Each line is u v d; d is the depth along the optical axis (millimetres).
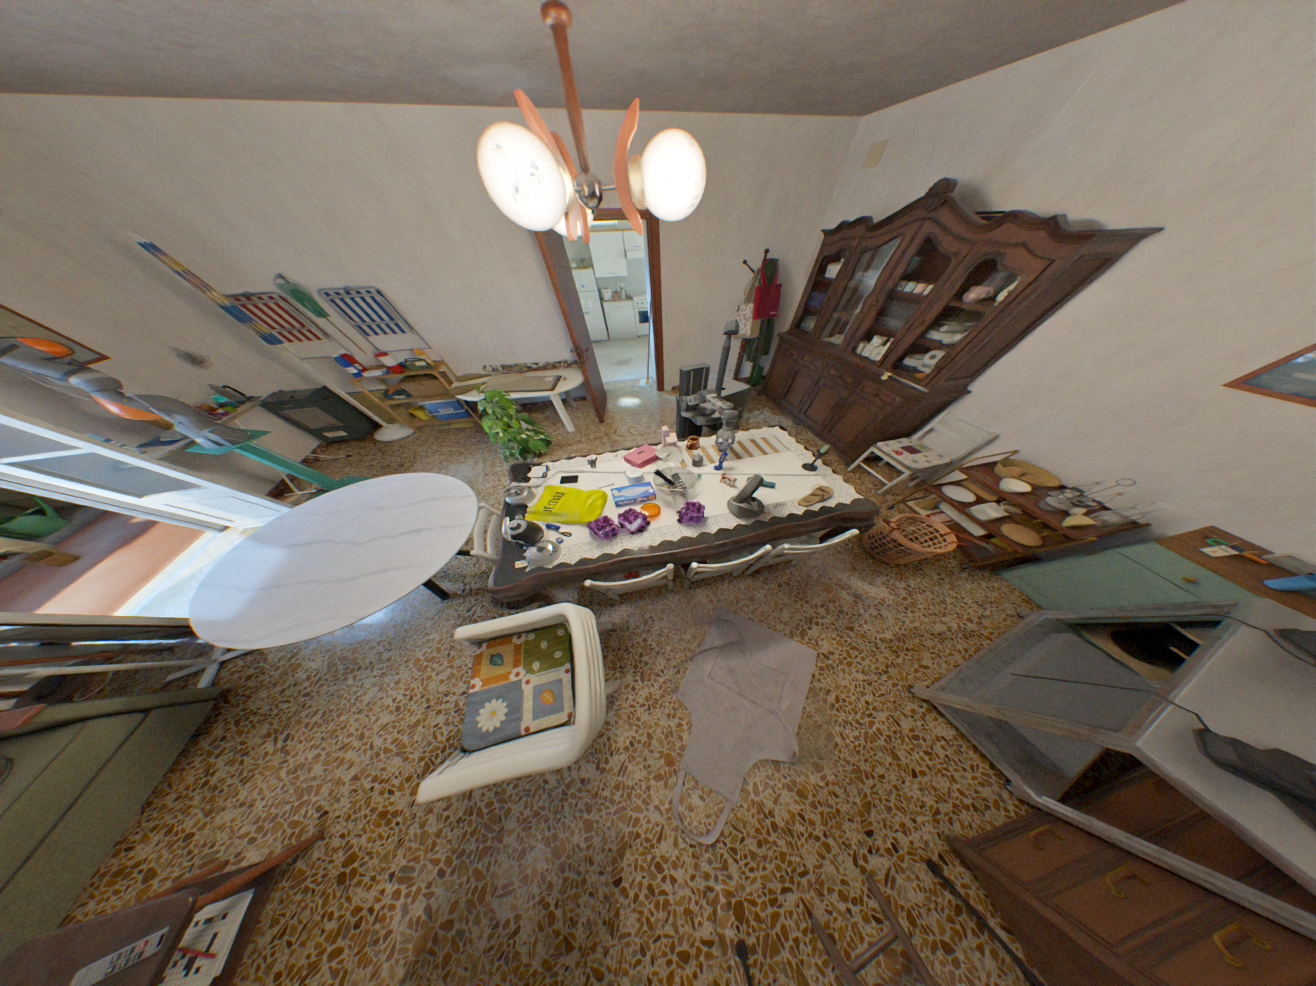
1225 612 1112
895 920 877
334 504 1555
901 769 1204
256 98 1517
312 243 2042
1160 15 1070
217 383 2399
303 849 1085
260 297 2215
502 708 947
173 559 2086
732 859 1044
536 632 1123
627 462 1709
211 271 2054
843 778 1189
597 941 931
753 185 2290
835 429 2676
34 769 991
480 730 904
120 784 1113
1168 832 889
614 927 949
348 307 2376
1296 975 576
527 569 1192
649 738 1296
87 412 1756
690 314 3120
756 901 979
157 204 1757
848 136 2162
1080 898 781
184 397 2184
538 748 733
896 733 1289
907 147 1889
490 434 2351
